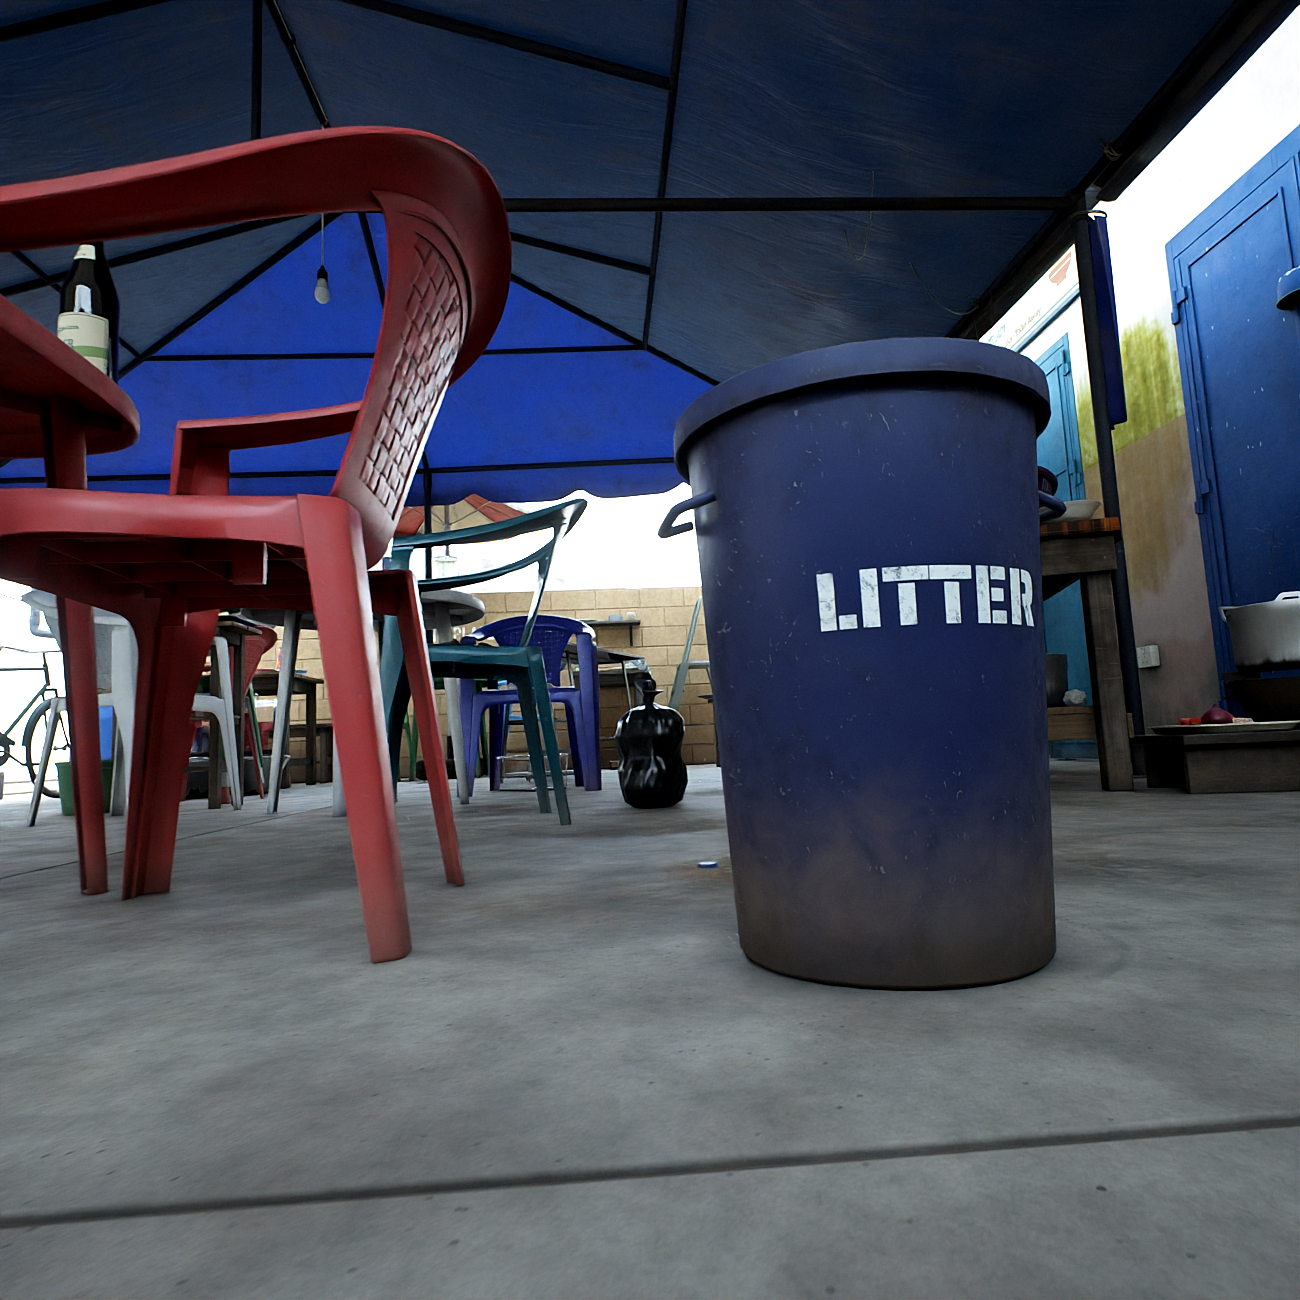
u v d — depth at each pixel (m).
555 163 3.343
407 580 1.081
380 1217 0.312
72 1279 0.282
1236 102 2.938
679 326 4.415
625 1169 0.344
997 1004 0.522
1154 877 0.926
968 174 2.864
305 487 5.392
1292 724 1.921
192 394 4.809
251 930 0.857
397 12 2.822
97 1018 0.578
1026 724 0.590
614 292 4.262
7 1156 0.375
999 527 0.587
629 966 0.651
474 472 5.457
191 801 4.010
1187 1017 0.484
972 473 0.579
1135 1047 0.443
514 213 3.776
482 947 0.737
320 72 3.216
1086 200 2.973
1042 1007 0.513
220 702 3.083
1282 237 2.761
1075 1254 0.272
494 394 4.917
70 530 0.727
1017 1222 0.291
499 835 1.716
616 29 2.708
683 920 0.811
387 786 0.749
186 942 0.813
